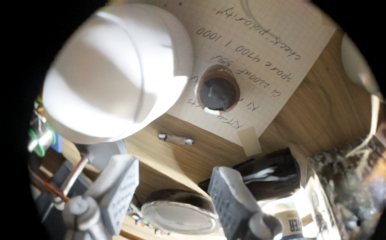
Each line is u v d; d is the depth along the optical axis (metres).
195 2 0.056
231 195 0.054
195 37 0.074
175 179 0.168
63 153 0.158
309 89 0.089
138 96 0.053
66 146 0.147
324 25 0.052
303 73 0.081
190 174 0.160
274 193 0.107
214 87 0.065
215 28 0.069
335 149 0.118
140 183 0.181
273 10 0.055
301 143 0.123
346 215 0.073
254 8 0.056
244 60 0.082
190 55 0.077
